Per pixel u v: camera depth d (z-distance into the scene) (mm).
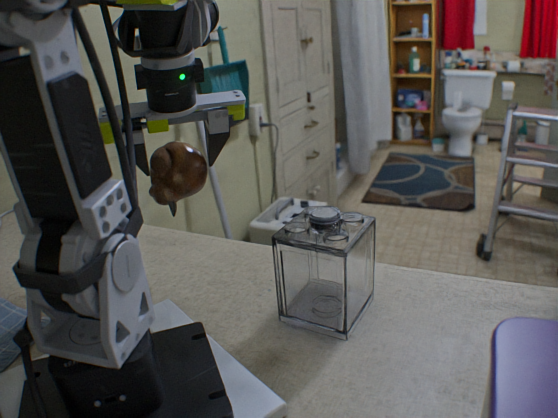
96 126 273
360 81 3020
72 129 250
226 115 477
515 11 3672
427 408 331
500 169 2096
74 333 314
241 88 1554
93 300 278
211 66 1440
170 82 425
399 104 4150
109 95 296
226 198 1625
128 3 358
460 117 3533
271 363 399
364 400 347
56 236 275
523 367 204
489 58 3758
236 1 1527
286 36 1914
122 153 313
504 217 2616
